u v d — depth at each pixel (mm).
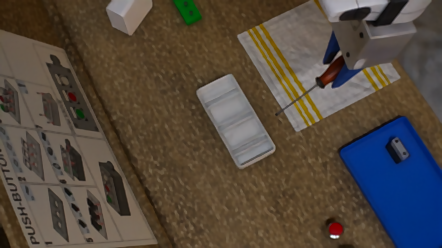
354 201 1103
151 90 1204
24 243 806
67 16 1277
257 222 1100
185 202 1120
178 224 1106
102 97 1205
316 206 1104
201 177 1136
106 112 1193
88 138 1094
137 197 1099
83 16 1274
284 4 1257
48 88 1086
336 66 839
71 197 951
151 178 1140
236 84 1180
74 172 998
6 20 1107
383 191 1104
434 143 1133
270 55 1216
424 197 1095
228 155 1148
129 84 1211
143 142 1166
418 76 1305
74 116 1101
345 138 1147
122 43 1245
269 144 1147
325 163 1132
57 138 1017
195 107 1186
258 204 1112
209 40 1237
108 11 1191
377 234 1079
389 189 1104
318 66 1202
